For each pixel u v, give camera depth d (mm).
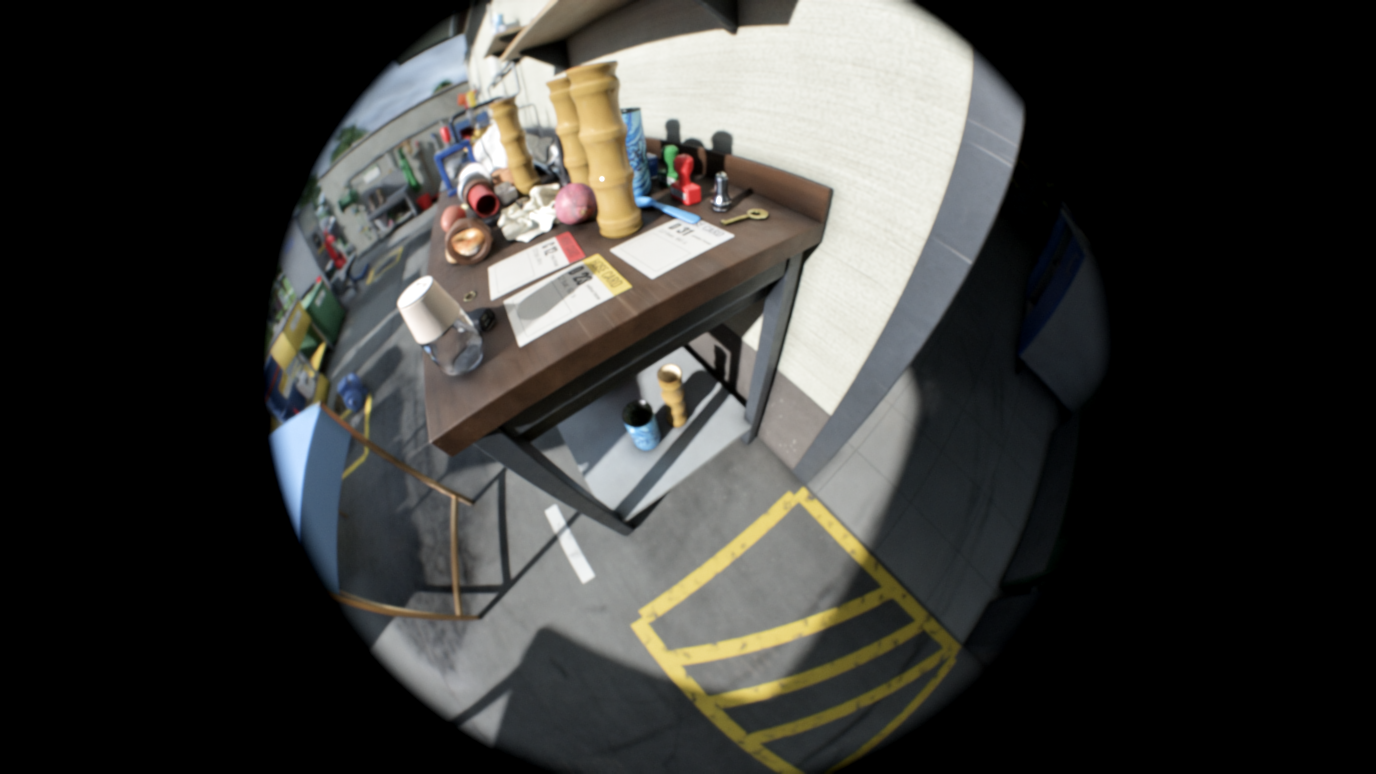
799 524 927
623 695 607
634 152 449
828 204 416
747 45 334
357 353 1668
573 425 1012
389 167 3052
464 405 266
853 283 476
